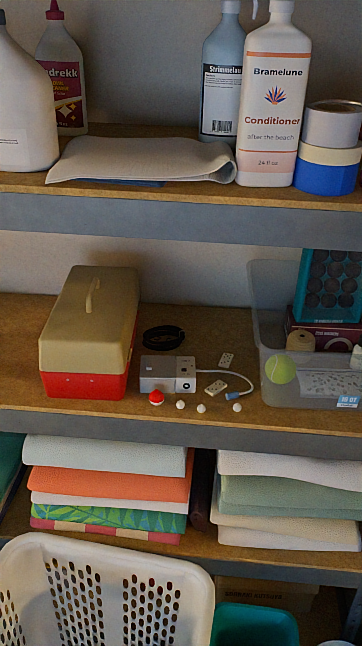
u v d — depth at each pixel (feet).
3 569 3.870
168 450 3.924
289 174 2.694
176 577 3.923
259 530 4.148
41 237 4.439
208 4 3.420
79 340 3.311
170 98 3.752
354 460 3.501
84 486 4.000
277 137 2.580
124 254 4.458
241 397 3.630
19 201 2.706
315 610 5.192
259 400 3.609
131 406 3.525
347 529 4.054
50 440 3.985
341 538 4.042
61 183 2.704
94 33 3.569
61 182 2.717
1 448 4.771
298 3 3.374
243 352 4.070
